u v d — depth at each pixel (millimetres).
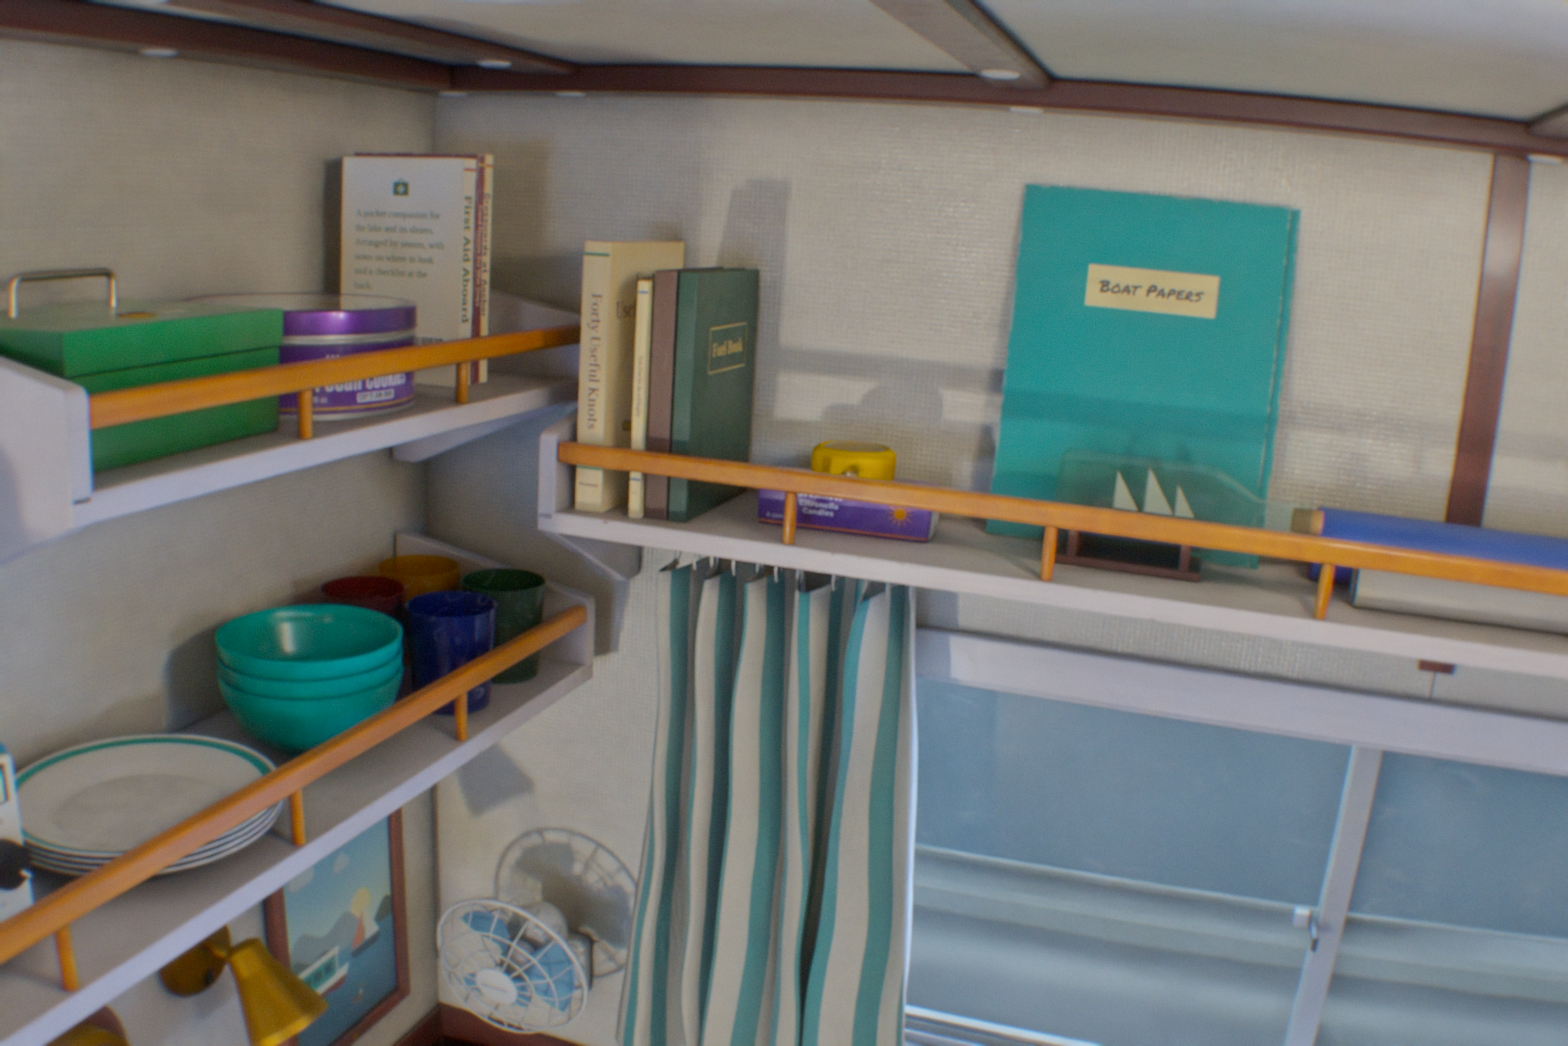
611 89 1161
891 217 1162
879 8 767
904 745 1207
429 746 1063
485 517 1361
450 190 1083
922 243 1158
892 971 1238
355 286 1132
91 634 946
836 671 1198
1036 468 1127
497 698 1178
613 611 1334
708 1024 1261
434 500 1378
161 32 848
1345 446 1076
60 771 886
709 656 1176
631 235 1245
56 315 762
